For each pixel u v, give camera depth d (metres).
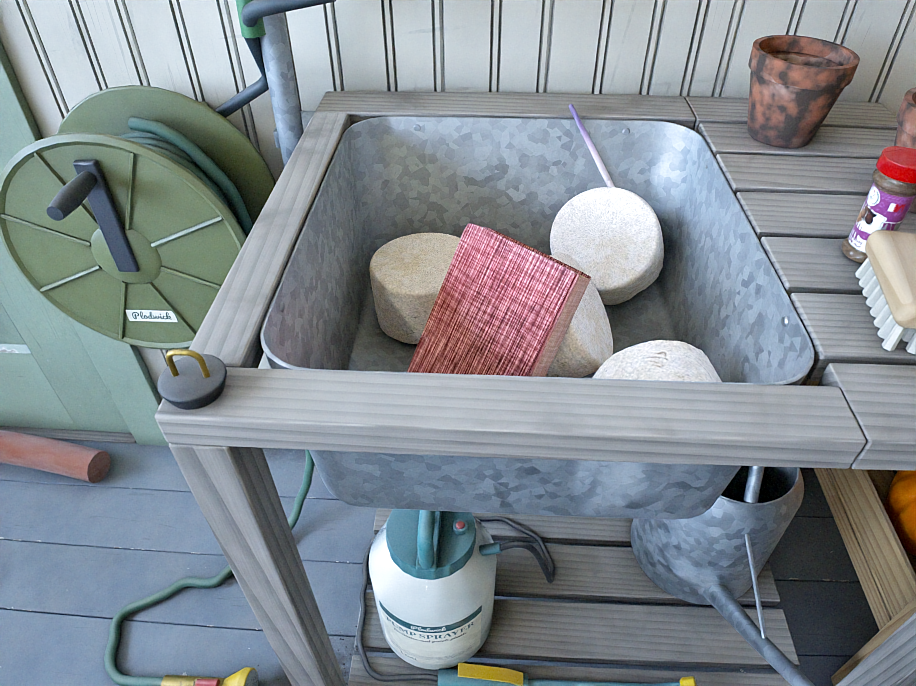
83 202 0.754
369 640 0.907
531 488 0.555
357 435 0.420
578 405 0.423
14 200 0.757
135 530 1.230
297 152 0.702
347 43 0.811
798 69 0.628
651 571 0.954
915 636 0.635
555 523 1.044
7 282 1.122
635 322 0.788
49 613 1.110
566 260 0.665
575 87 0.832
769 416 0.414
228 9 0.792
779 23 0.762
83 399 1.330
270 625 0.635
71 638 1.073
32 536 1.220
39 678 1.023
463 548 0.749
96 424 1.385
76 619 1.098
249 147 0.845
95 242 0.788
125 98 0.807
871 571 0.976
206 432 0.428
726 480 0.541
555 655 0.888
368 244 0.845
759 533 0.803
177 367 0.435
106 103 0.812
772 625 0.911
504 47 0.804
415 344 0.763
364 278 0.822
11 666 1.036
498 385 0.438
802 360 0.476
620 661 0.886
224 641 1.071
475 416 0.418
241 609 1.113
